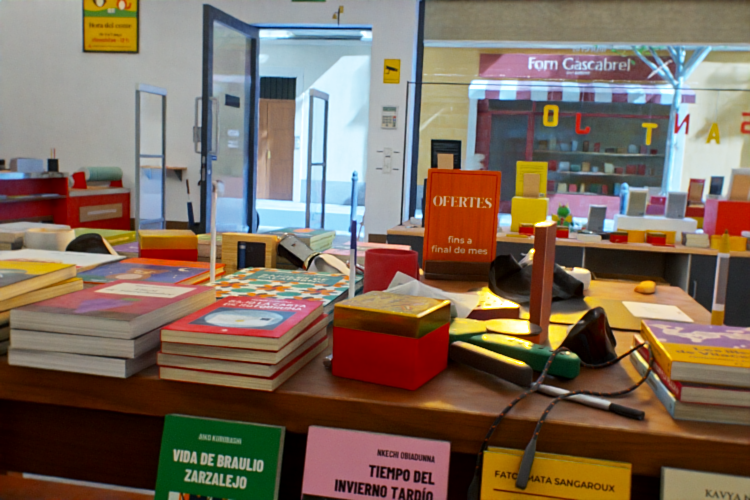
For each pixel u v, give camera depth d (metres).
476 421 0.702
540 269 0.938
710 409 0.702
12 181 5.249
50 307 0.796
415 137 6.200
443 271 1.465
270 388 0.731
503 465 0.674
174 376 0.754
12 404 0.843
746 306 4.910
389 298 0.825
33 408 0.838
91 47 6.485
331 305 1.037
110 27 6.429
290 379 0.775
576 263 5.094
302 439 0.778
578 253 5.083
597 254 5.829
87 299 0.846
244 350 0.732
